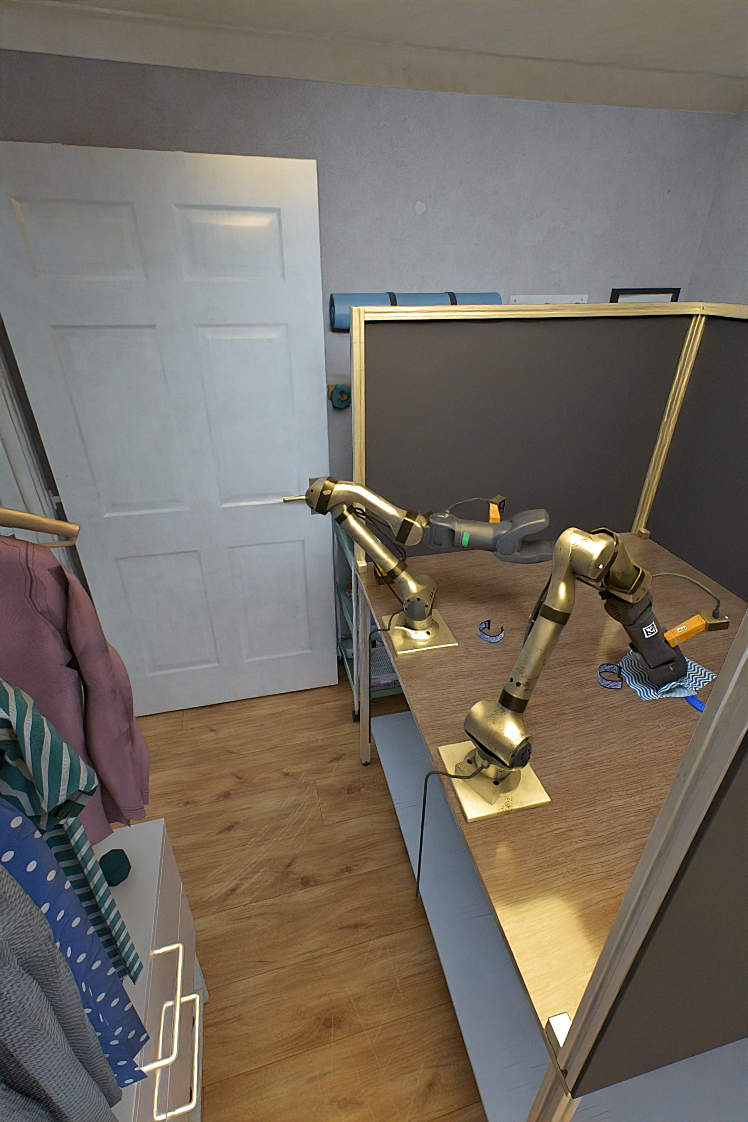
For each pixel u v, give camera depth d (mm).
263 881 1709
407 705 2386
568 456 1672
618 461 1728
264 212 1538
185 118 1522
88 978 523
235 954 1532
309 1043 1362
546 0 1262
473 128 1714
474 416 1529
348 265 1808
